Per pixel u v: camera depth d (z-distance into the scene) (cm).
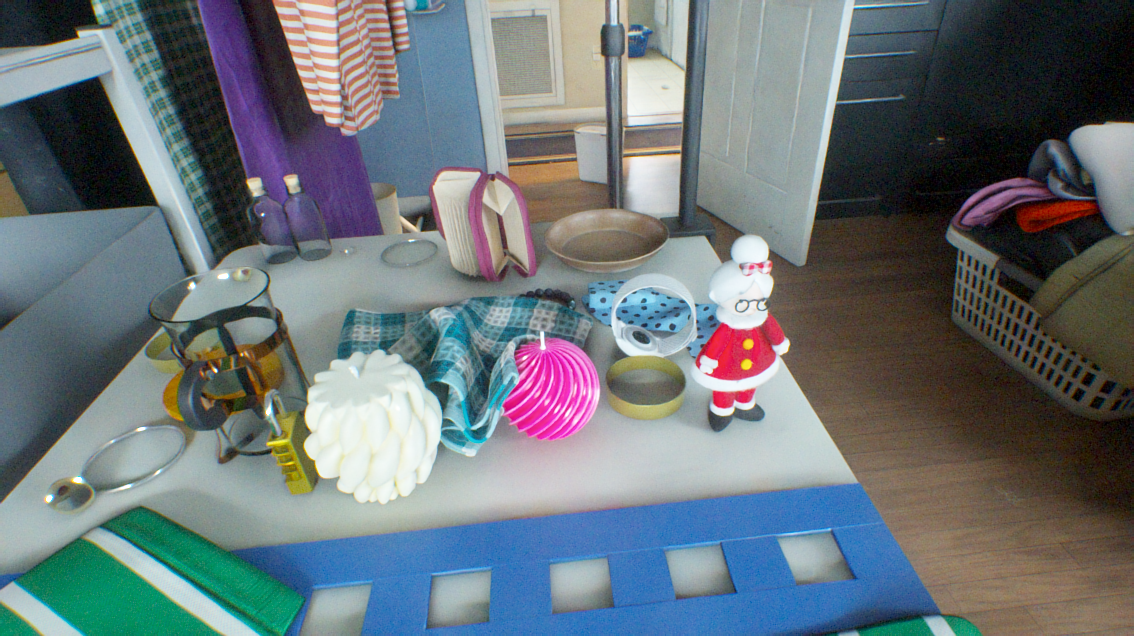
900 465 136.4
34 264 72.8
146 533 37.8
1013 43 212.3
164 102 79.3
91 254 72.9
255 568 35.2
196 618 32.8
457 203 59.9
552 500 40.1
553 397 41.5
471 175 64.5
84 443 46.8
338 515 39.8
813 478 40.7
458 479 42.0
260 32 83.0
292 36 71.4
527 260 64.2
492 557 35.9
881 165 233.9
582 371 43.1
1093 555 115.4
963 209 165.7
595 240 72.5
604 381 50.5
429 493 41.1
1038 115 228.3
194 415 36.9
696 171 70.4
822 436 44.0
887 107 220.8
